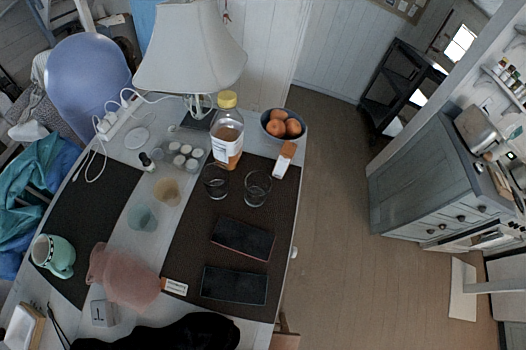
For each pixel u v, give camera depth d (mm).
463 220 668
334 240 1197
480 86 529
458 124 647
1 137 817
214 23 317
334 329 855
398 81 1447
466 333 710
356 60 1687
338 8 1279
